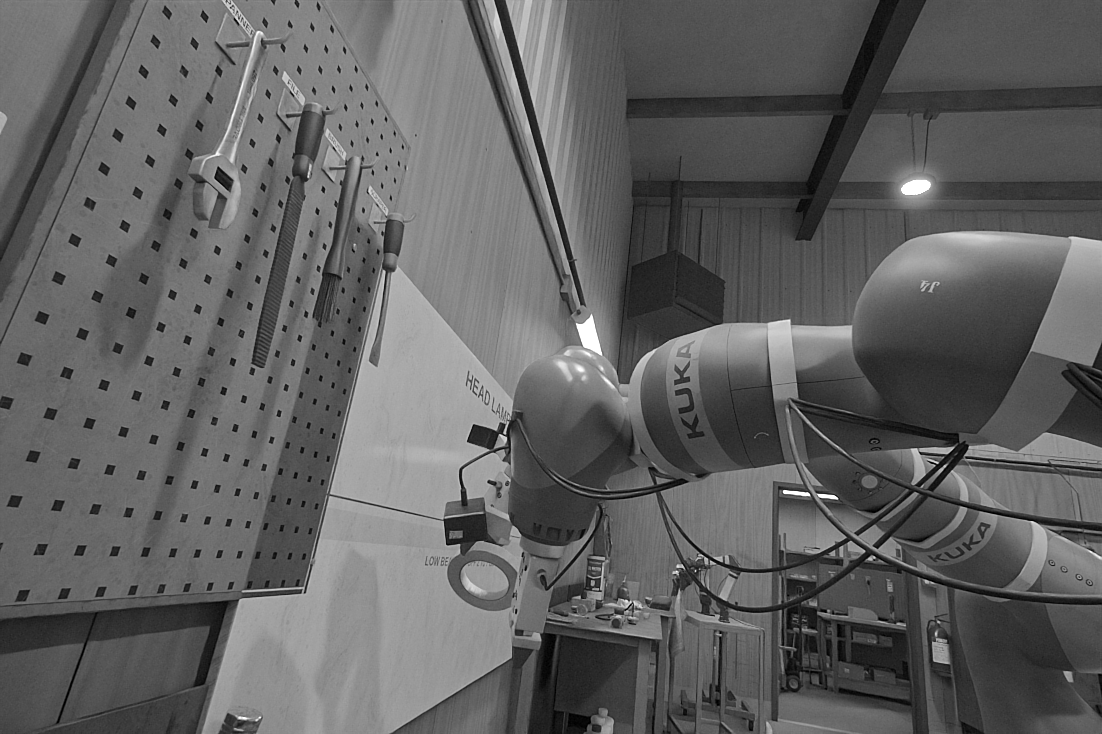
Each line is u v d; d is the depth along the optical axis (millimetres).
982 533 824
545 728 3531
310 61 864
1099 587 809
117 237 588
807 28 4836
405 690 1355
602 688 3104
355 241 1012
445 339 1443
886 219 6929
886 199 6754
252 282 775
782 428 490
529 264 2380
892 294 382
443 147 1455
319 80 887
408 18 1236
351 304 1013
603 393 649
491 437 940
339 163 951
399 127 1226
